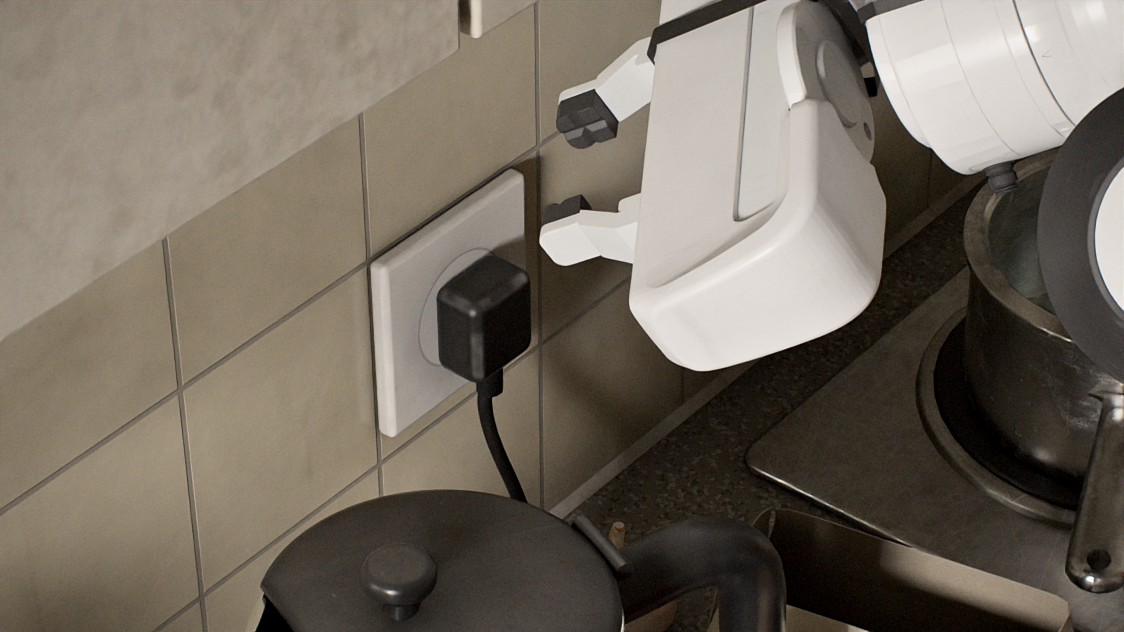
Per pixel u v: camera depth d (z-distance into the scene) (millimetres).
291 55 556
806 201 973
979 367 1335
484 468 1262
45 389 1017
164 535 1102
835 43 1056
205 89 541
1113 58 969
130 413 1059
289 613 957
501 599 953
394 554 943
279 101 559
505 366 1244
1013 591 1175
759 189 1005
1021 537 1303
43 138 512
